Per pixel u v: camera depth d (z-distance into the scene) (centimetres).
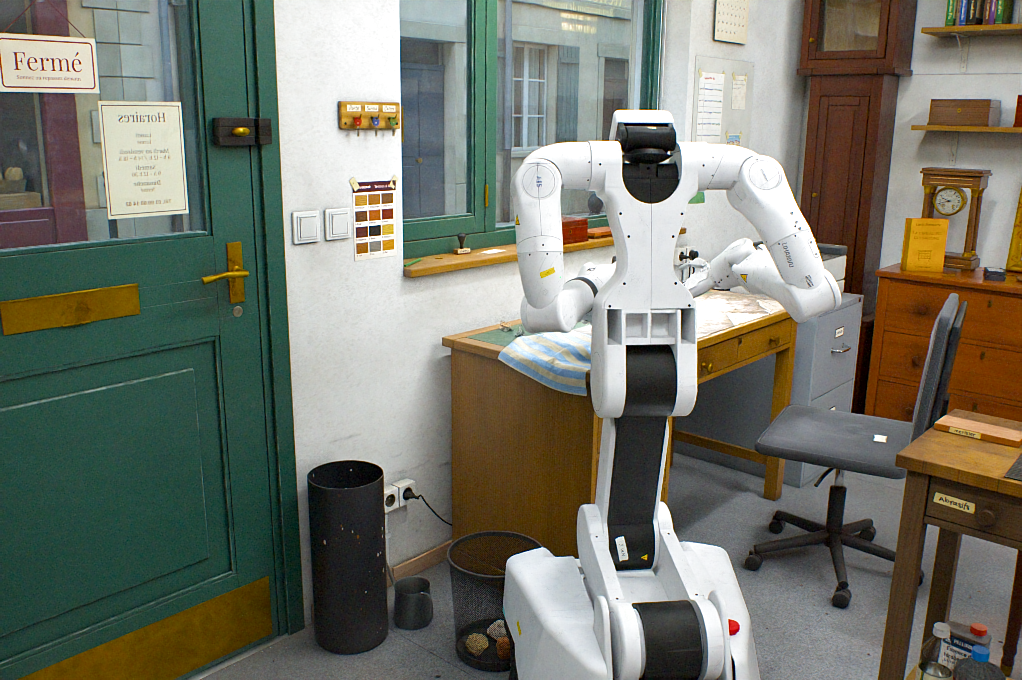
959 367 358.1
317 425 241.3
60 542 193.8
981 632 189.3
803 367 338.9
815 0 390.6
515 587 204.4
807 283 177.2
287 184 221.1
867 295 409.7
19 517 186.1
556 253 176.8
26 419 183.9
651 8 347.4
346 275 240.0
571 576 203.6
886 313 374.1
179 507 214.6
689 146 181.7
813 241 177.8
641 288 182.6
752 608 261.9
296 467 238.4
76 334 188.4
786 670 231.9
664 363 183.9
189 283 206.1
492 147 291.5
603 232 323.8
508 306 292.1
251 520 230.6
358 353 247.8
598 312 186.3
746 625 185.1
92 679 204.1
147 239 197.2
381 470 238.6
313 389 238.2
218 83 202.8
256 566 234.2
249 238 216.0
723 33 360.5
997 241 384.1
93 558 200.2
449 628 250.1
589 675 170.5
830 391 355.6
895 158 406.8
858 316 364.8
